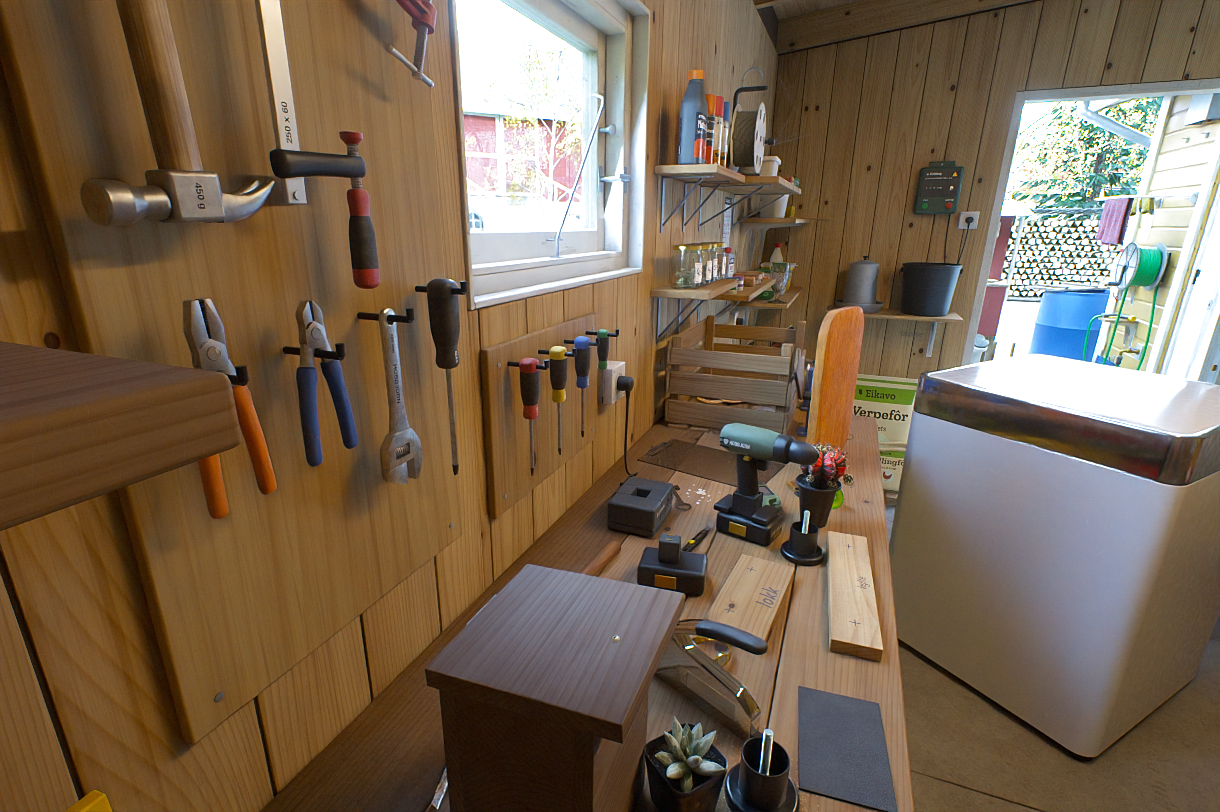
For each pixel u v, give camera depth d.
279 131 0.499
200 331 0.457
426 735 0.725
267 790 0.646
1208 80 2.662
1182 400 1.706
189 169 0.430
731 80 2.276
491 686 0.476
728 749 0.708
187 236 0.481
